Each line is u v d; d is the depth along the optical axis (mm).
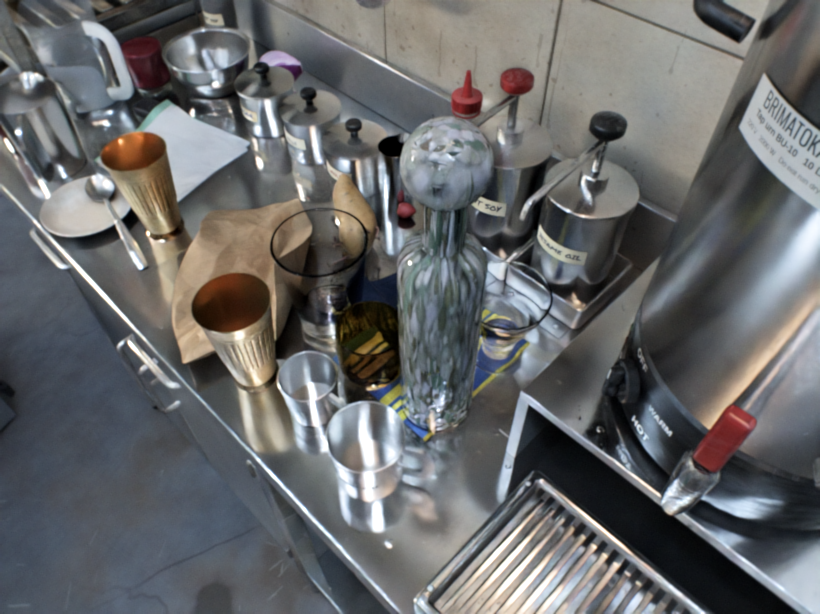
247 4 1206
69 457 1649
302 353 718
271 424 732
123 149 863
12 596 1438
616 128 653
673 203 798
